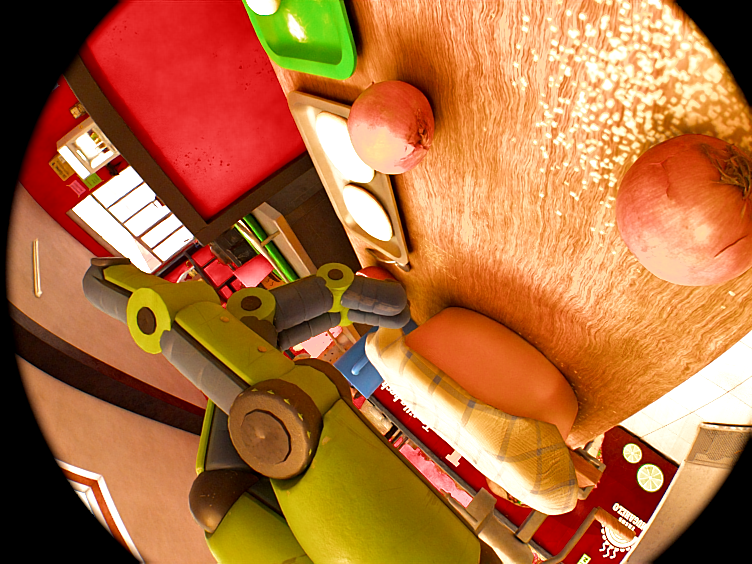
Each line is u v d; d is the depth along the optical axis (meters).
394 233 0.515
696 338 0.242
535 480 0.357
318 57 0.317
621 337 0.310
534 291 0.364
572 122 0.205
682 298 0.230
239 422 0.068
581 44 0.168
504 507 2.038
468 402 0.360
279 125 0.545
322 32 0.302
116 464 2.116
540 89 0.204
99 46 0.316
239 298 0.110
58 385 2.164
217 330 0.076
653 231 0.139
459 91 0.251
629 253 0.241
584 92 0.186
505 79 0.217
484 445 0.358
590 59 0.170
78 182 4.578
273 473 0.066
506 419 0.347
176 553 1.863
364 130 0.250
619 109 0.178
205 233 0.533
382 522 0.059
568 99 0.196
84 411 2.247
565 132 0.213
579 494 0.664
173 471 2.687
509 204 0.299
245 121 0.501
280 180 0.585
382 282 0.131
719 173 0.119
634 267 0.246
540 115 0.218
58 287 3.281
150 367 4.000
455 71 0.240
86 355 2.467
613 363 0.347
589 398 0.438
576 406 0.460
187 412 3.389
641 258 0.154
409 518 0.062
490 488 2.121
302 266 0.733
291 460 0.065
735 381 1.208
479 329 0.468
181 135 0.445
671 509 1.280
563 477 0.370
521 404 0.403
